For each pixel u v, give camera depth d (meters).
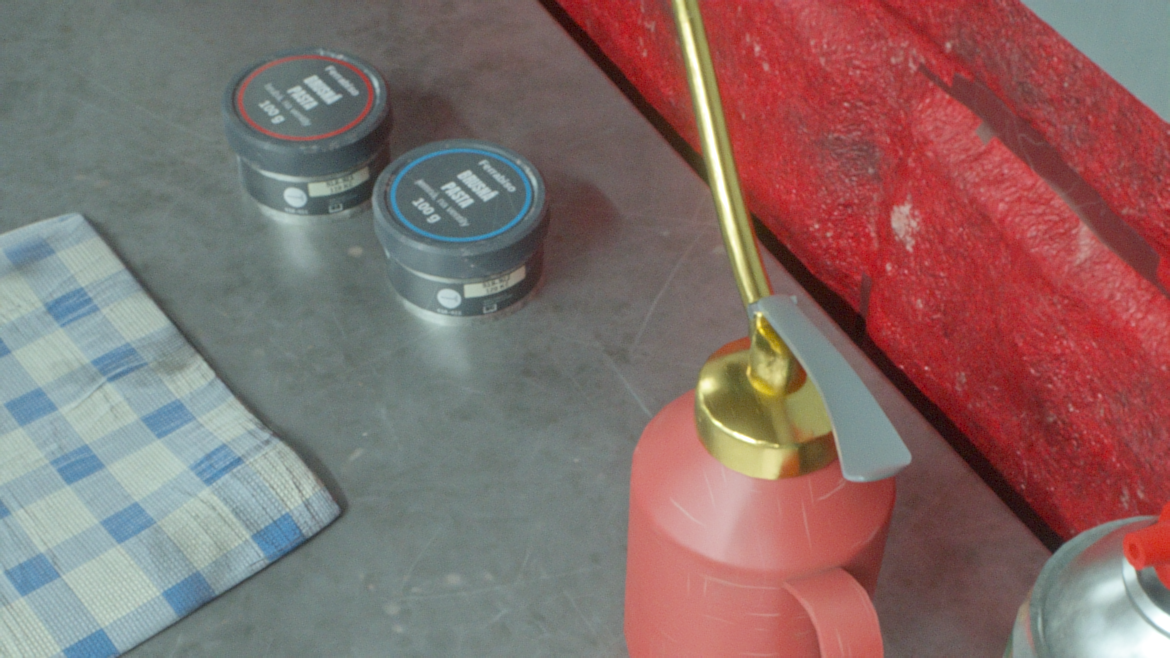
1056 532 0.602
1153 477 0.544
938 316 0.614
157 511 0.564
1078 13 0.454
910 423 0.602
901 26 0.586
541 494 0.580
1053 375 0.569
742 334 0.627
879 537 0.480
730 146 0.461
